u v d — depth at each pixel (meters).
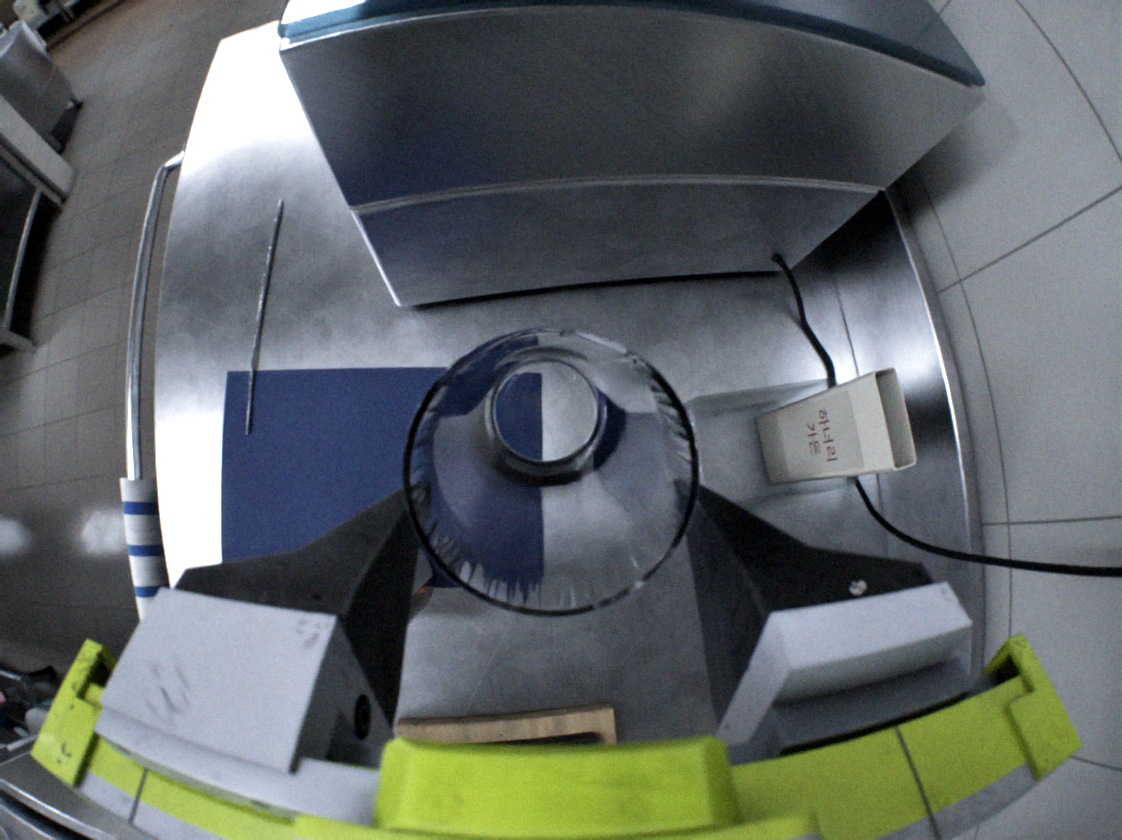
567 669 0.401
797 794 0.054
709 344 0.457
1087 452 0.220
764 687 0.072
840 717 0.064
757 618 0.078
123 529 1.119
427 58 0.168
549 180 0.277
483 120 0.214
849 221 0.435
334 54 0.152
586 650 0.405
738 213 0.340
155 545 0.396
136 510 0.384
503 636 0.401
